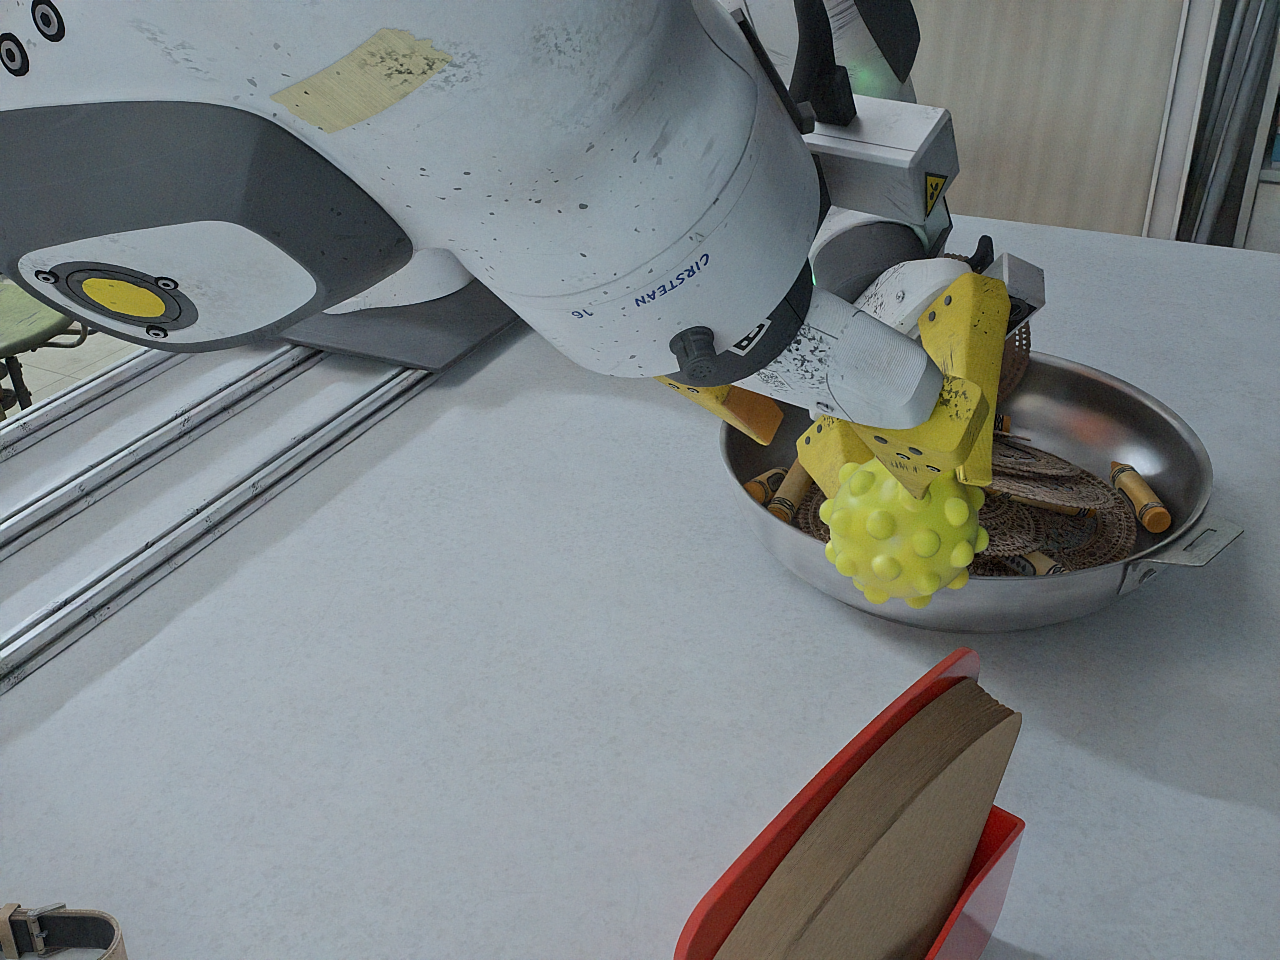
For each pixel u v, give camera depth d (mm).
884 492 512
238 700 653
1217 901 514
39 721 643
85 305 277
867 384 345
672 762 600
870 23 569
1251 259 1141
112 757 618
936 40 1928
